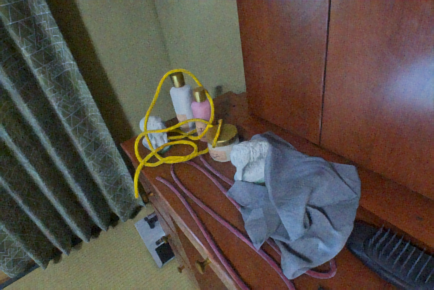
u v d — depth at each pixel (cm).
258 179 51.0
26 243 100.8
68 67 89.1
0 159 87.6
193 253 74.4
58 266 115.1
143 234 101.7
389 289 33.2
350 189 42.3
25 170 97.5
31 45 77.3
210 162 59.0
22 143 88.1
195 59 98.4
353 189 43.5
